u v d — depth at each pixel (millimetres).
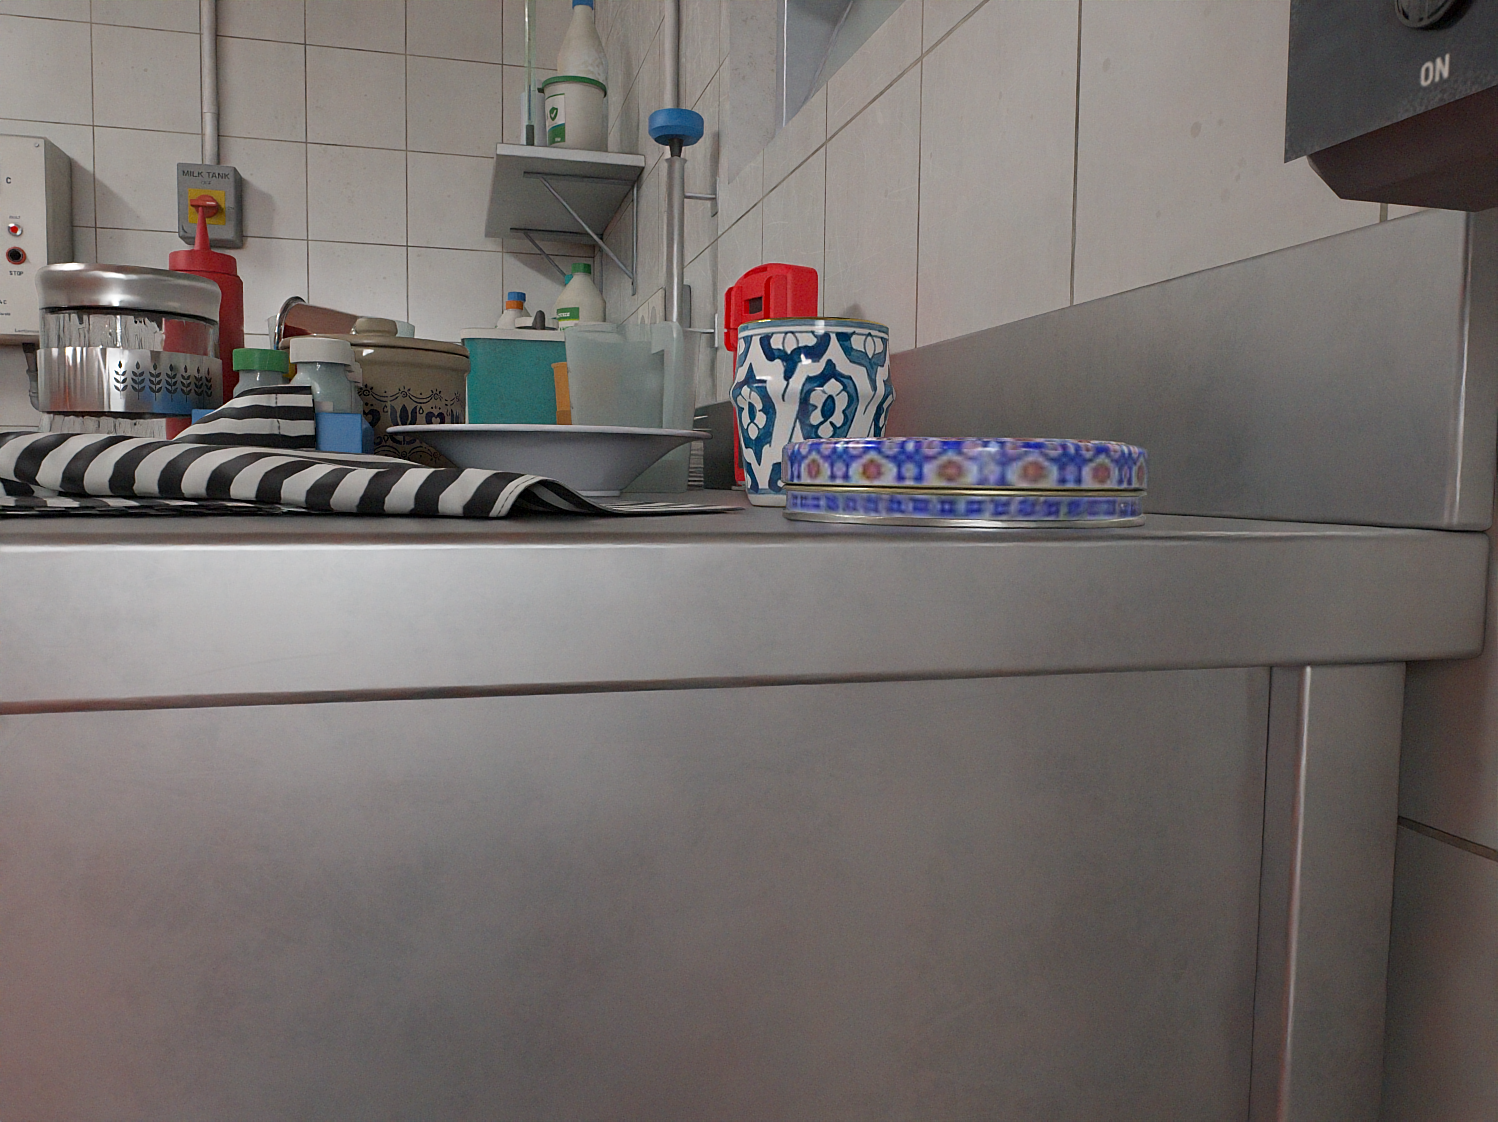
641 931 302
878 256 830
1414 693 369
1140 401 486
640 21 1857
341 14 2301
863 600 286
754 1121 315
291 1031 280
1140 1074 348
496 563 262
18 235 2062
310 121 2301
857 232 873
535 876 294
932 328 738
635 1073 305
